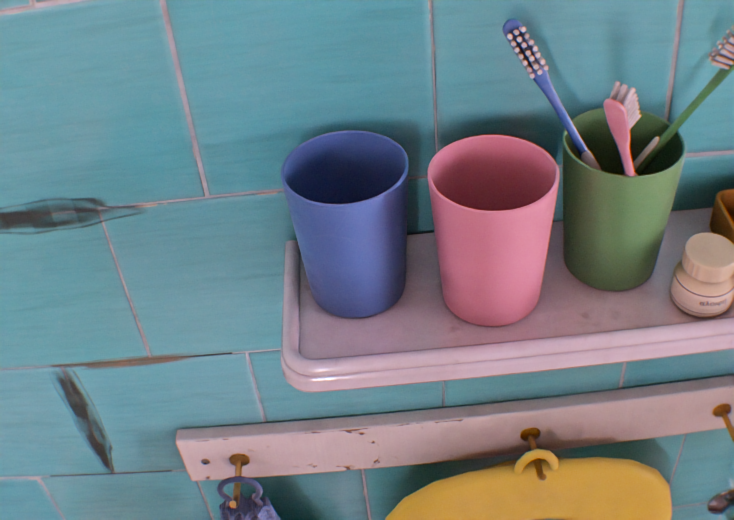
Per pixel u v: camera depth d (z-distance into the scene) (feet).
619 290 1.792
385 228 1.642
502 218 1.530
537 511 2.437
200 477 2.490
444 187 1.718
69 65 1.664
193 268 2.027
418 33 1.663
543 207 1.553
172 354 2.215
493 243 1.574
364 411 2.403
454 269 1.670
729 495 2.815
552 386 2.375
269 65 1.693
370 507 2.726
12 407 2.336
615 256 1.716
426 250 1.932
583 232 1.718
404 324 1.769
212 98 1.734
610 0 1.629
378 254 1.676
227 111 1.756
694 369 2.373
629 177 1.570
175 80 1.704
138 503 2.667
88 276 2.029
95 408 2.346
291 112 1.766
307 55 1.683
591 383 2.377
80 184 1.854
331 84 1.728
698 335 1.671
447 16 1.640
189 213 1.921
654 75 1.744
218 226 1.949
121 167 1.832
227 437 2.379
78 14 1.594
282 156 1.836
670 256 1.856
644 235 1.679
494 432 2.413
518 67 1.721
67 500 2.649
